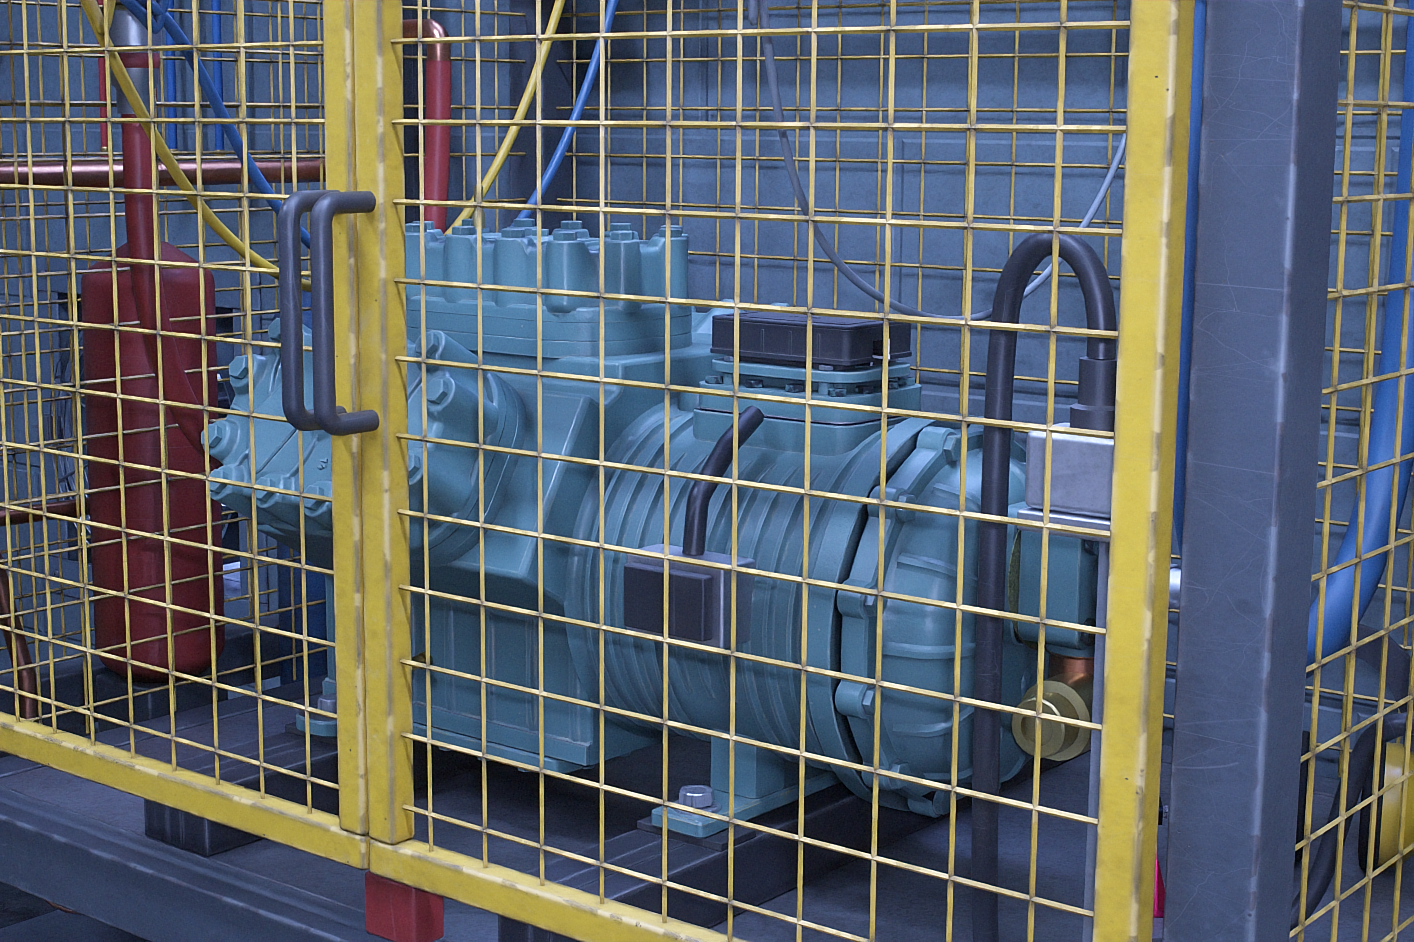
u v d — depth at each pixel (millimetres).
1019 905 1578
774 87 1350
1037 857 1682
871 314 1132
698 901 1512
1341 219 1106
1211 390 1031
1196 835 1067
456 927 1525
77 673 2214
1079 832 1742
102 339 2061
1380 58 1755
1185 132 1012
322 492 1589
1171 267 1016
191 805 1543
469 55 2467
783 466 1551
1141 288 1020
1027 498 1183
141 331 1524
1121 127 1027
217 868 1637
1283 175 995
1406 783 1280
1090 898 1200
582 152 2378
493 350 1711
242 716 2059
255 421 1673
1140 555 1039
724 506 1548
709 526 1543
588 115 2366
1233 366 1022
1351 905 1580
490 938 1505
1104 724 1063
